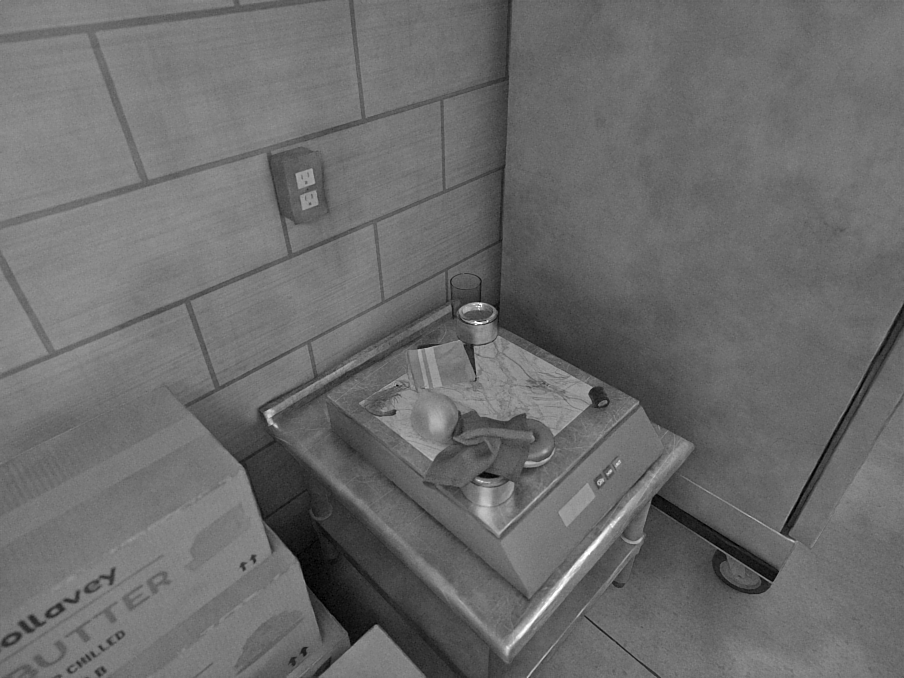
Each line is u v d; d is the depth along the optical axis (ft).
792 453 3.558
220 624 2.603
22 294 2.677
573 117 3.602
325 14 3.139
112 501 2.354
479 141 4.412
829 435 3.342
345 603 4.616
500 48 4.165
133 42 2.575
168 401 2.810
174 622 2.558
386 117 3.703
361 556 4.207
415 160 4.029
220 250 3.271
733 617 4.487
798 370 3.300
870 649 4.301
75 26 2.413
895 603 4.568
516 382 3.684
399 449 3.269
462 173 4.425
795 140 2.810
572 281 4.194
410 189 4.110
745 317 3.381
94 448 2.581
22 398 2.865
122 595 2.293
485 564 3.063
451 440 3.304
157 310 3.157
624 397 3.573
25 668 2.125
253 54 2.957
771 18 2.668
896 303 2.816
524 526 2.932
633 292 3.858
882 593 4.631
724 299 3.423
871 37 2.457
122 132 2.687
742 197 3.097
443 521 3.197
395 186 3.998
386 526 3.258
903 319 2.867
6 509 2.336
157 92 2.721
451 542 3.169
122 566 2.235
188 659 2.550
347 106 3.467
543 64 3.590
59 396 2.984
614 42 3.219
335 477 3.536
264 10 2.908
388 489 3.457
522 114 3.863
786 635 4.380
